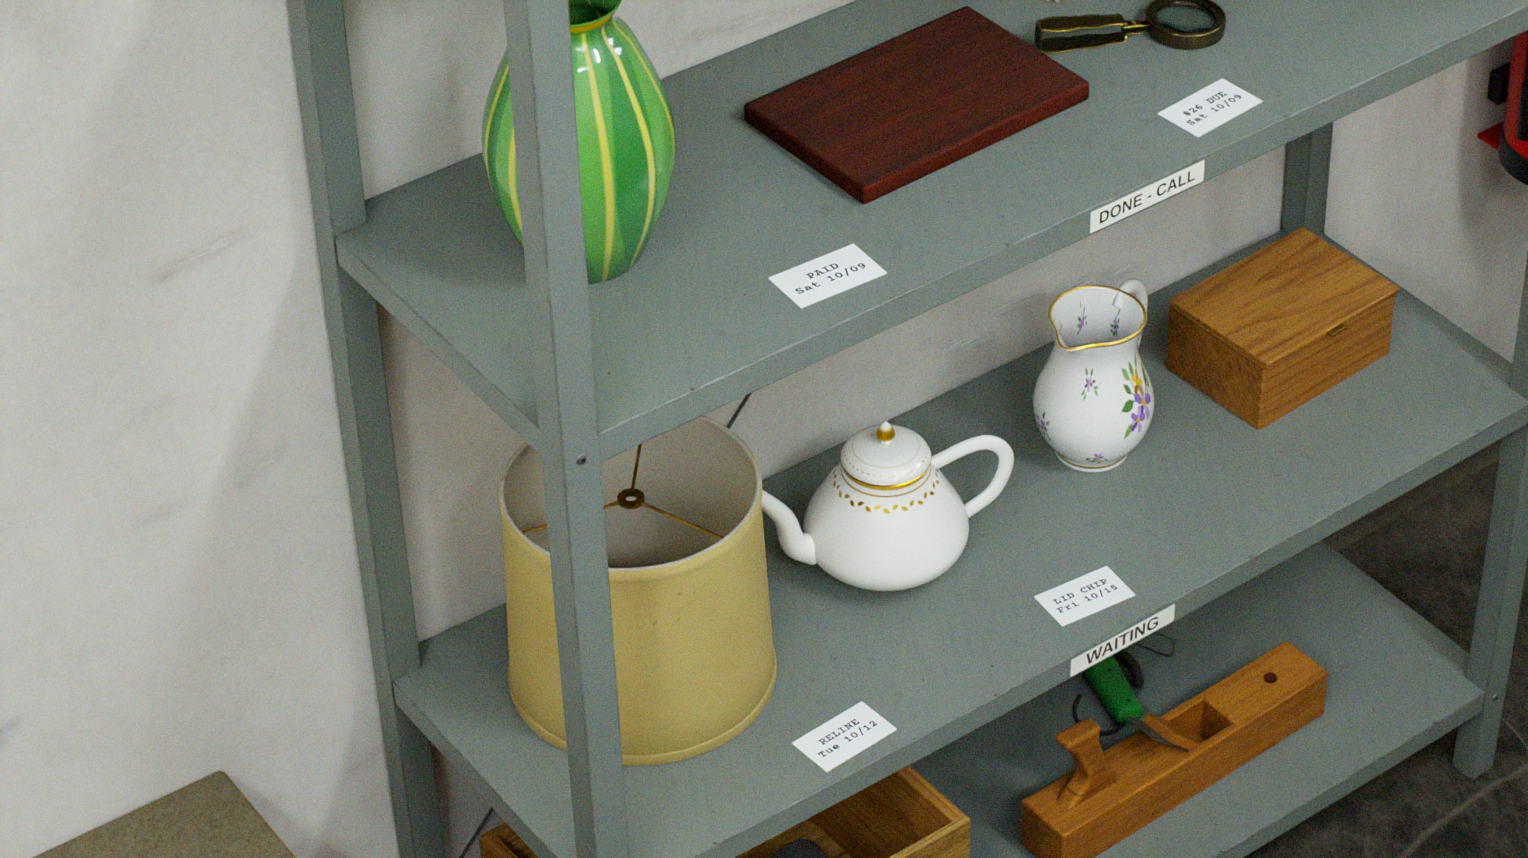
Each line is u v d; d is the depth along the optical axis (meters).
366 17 2.817
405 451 3.092
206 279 2.854
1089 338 3.383
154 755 3.093
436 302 2.782
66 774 3.039
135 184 2.760
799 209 2.868
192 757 3.124
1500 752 3.808
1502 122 3.809
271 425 2.979
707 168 2.922
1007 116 2.934
